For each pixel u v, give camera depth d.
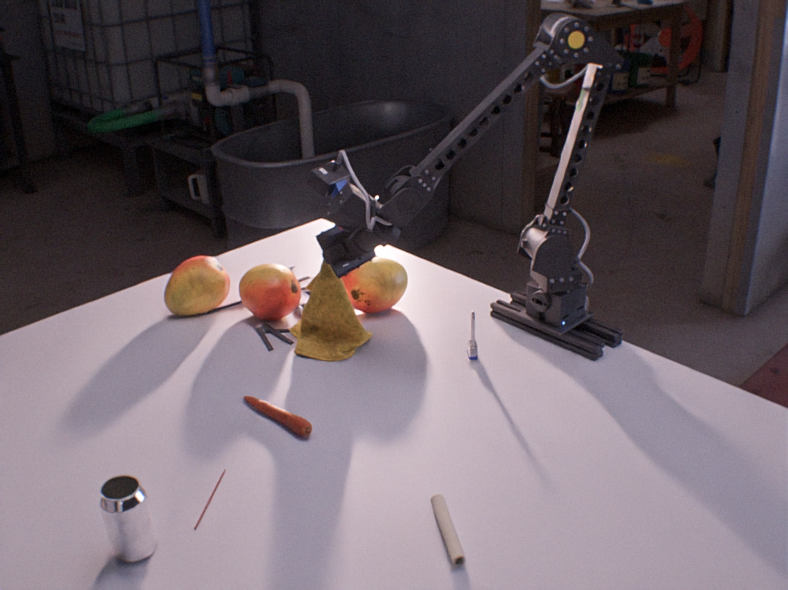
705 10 7.565
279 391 1.486
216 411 1.434
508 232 4.171
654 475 1.241
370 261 1.564
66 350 1.637
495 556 1.105
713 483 1.216
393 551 1.120
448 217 4.397
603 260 3.861
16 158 5.070
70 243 4.261
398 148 3.706
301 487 1.247
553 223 1.532
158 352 1.621
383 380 1.510
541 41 1.420
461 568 1.087
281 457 1.314
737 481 1.217
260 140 3.894
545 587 1.050
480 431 1.362
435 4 4.015
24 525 1.171
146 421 1.410
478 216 4.292
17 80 5.346
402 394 1.467
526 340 1.622
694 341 3.168
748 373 2.948
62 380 1.535
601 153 5.348
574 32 1.350
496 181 4.116
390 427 1.380
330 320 1.604
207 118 4.154
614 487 1.221
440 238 4.147
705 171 4.996
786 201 3.276
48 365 1.586
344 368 1.550
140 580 1.075
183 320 1.739
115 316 1.764
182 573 1.088
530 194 4.078
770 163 3.032
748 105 3.003
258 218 3.503
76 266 3.991
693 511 1.164
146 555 1.103
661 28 6.987
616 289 3.588
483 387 1.479
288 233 2.149
